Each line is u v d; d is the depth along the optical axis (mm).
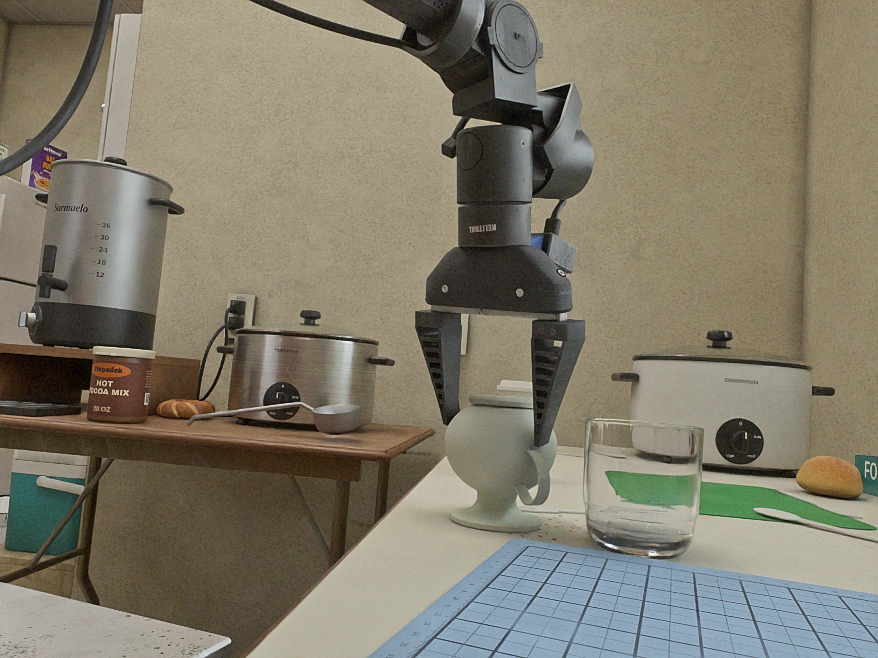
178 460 1059
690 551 454
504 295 460
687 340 1536
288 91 1708
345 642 253
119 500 1652
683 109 1589
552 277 441
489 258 466
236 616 1591
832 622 315
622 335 1553
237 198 1695
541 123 482
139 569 1630
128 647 254
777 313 1519
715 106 1581
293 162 1687
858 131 1313
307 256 1659
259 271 1669
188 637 267
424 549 404
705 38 1599
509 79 448
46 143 310
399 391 1600
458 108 467
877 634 303
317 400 1195
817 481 806
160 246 1350
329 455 975
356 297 1634
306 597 302
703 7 1607
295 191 1679
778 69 1573
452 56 435
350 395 1224
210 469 1634
